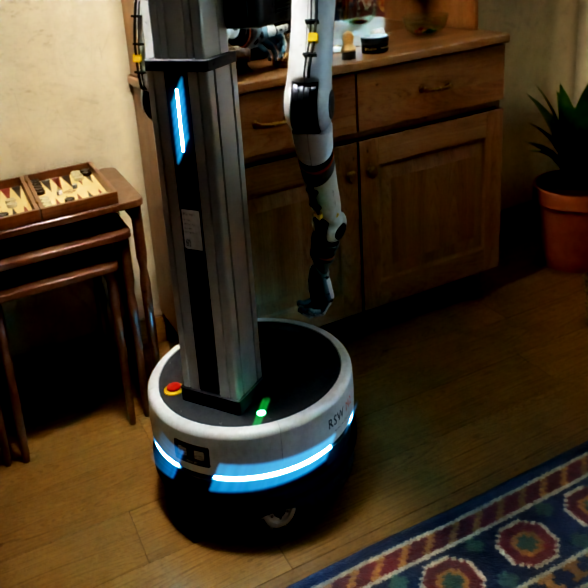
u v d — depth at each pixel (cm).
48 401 236.5
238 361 167.1
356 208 234.2
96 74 230.9
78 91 229.8
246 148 211.9
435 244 252.6
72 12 223.0
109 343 238.4
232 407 169.6
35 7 218.1
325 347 193.0
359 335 256.6
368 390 226.5
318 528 177.1
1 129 222.7
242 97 207.3
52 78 225.4
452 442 201.2
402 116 232.9
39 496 196.1
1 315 194.9
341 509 182.1
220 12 149.6
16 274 203.6
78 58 227.2
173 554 173.8
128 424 221.6
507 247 310.8
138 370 218.9
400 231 244.5
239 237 162.0
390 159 235.1
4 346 197.2
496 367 231.7
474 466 191.8
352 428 187.6
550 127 282.5
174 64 148.5
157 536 179.4
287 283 230.1
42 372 247.5
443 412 213.5
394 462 195.9
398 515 178.7
